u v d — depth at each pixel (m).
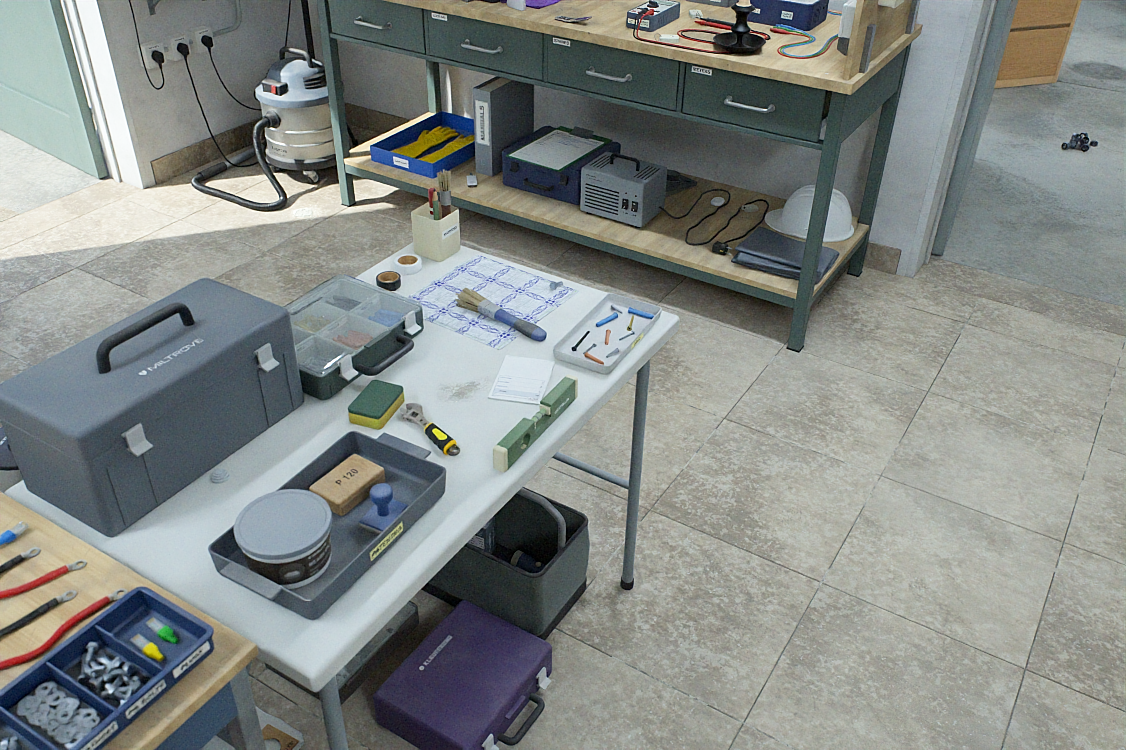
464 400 1.675
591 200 3.375
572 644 2.162
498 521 2.352
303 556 1.294
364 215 3.843
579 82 3.062
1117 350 3.142
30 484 1.453
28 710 1.082
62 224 3.741
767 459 2.682
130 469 1.383
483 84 3.566
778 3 2.955
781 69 2.670
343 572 1.295
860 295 3.399
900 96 3.220
